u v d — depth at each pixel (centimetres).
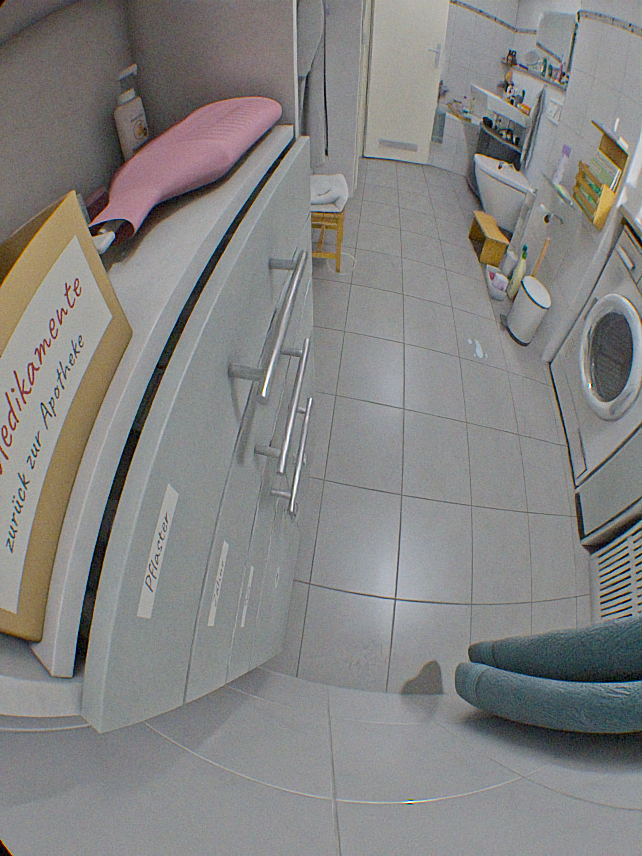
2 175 10.2
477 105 227.2
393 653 80.9
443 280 158.3
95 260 11.2
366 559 94.2
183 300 19.1
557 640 32.1
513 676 37.1
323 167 183.9
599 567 79.2
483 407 120.8
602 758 11.3
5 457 6.5
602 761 10.8
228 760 22.2
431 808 17.1
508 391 125.3
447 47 187.3
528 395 124.9
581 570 86.8
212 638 24.3
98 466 12.2
